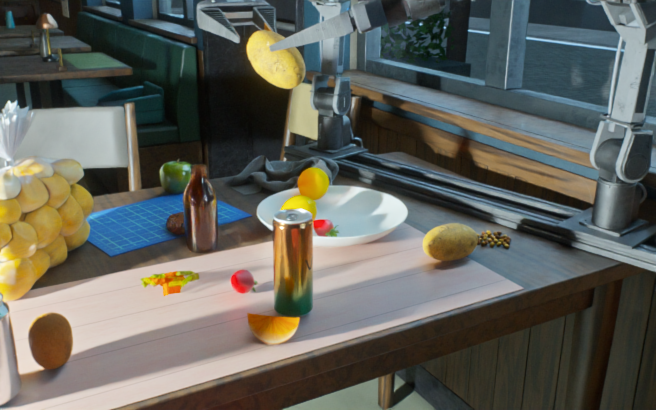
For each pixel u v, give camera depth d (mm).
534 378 1602
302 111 2230
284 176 1495
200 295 1025
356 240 1144
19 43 4173
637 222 1219
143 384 808
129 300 1008
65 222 1108
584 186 1384
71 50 4005
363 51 2325
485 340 1108
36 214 1048
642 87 1117
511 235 1267
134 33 4049
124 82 4234
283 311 957
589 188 1374
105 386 803
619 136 1200
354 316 968
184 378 820
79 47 4023
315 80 1657
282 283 943
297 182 1486
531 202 1355
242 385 831
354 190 1380
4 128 1018
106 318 957
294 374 866
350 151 1686
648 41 1092
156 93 3401
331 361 891
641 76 1110
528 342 1603
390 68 2199
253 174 1491
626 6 1079
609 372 1403
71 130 1835
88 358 860
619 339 1369
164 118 3431
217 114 3352
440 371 1937
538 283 1076
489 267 1132
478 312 1006
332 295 1029
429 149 1828
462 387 1856
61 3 6804
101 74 3172
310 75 2307
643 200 1234
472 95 1873
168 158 3396
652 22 1065
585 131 1511
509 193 1409
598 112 1516
